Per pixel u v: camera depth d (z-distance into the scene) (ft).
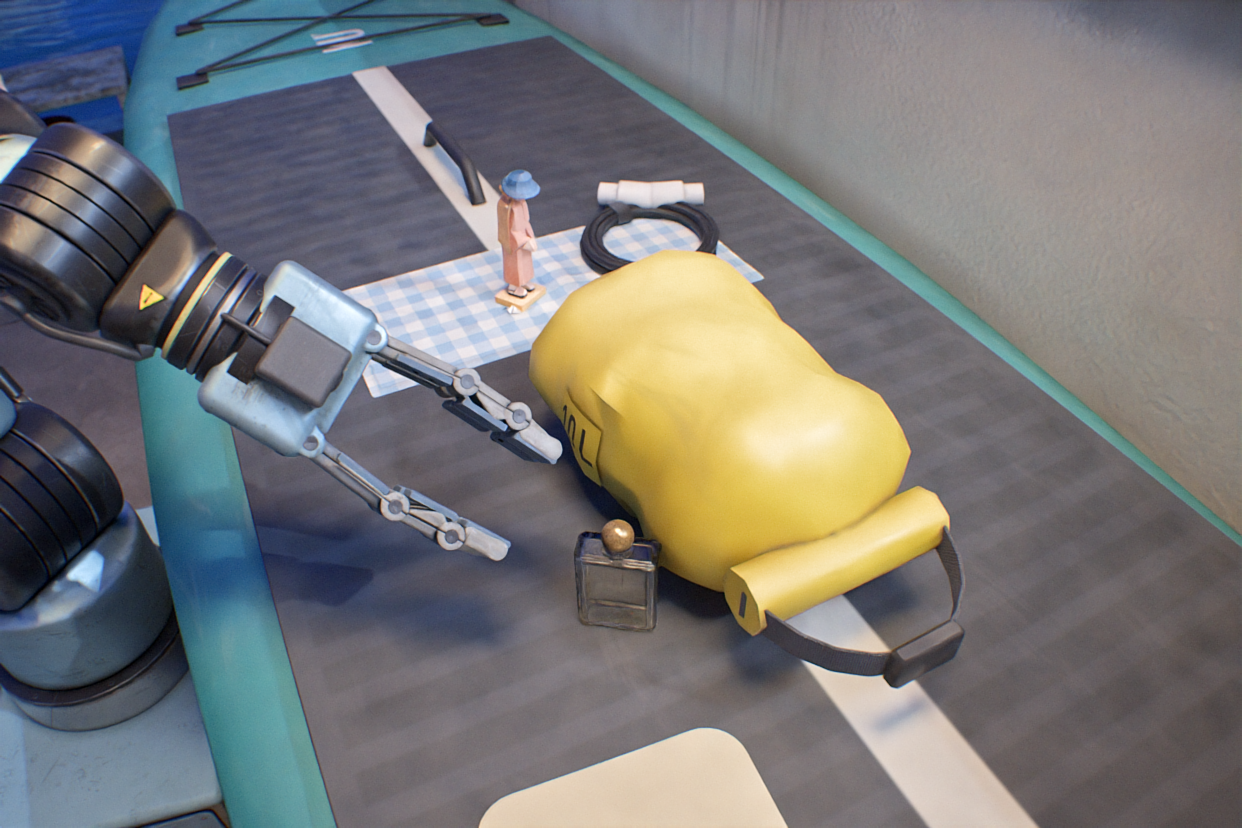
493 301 2.680
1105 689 1.637
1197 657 1.680
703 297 1.904
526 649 1.757
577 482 2.104
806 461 1.557
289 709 1.708
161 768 2.453
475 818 1.493
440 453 2.189
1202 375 2.278
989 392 2.320
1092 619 1.762
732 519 1.579
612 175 3.308
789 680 1.688
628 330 1.810
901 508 1.637
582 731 1.618
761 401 1.592
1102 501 2.011
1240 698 1.606
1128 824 1.435
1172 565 1.859
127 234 1.289
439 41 4.645
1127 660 1.684
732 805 1.495
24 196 1.200
